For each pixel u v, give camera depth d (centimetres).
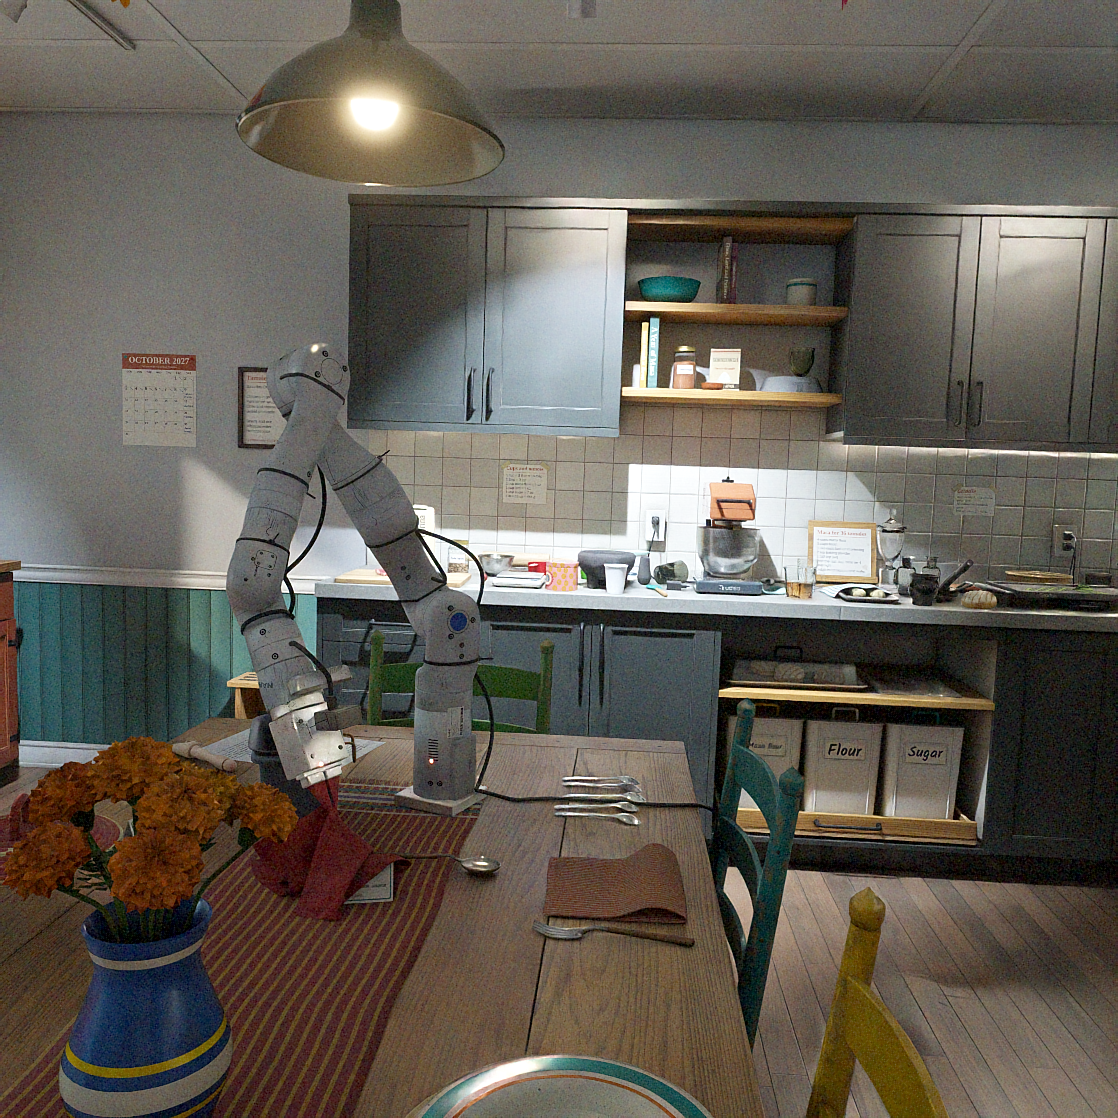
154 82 341.7
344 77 113.5
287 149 138.1
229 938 109.2
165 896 63.8
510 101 347.8
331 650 320.4
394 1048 90.0
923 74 312.7
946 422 330.7
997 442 330.3
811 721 321.6
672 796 163.4
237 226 373.2
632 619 312.9
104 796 68.9
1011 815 310.7
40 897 118.1
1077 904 300.8
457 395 341.5
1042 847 311.0
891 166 355.4
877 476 365.1
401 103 113.8
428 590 154.1
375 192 368.6
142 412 382.3
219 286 375.8
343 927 112.7
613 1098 80.8
